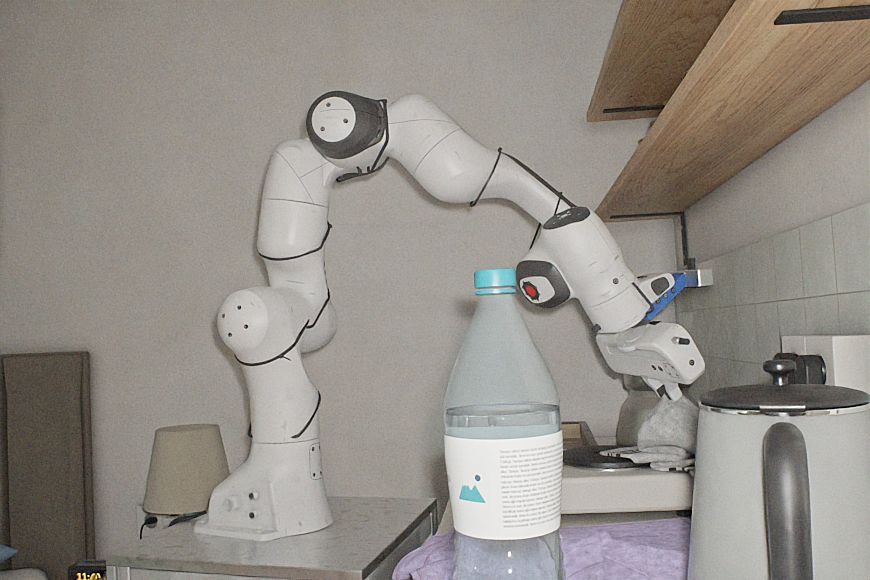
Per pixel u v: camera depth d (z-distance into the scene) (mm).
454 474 493
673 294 1014
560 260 970
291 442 1074
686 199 1444
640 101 1587
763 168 1090
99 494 1866
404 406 1777
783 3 555
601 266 946
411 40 1824
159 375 1862
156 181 1892
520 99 1781
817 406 450
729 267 1255
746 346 1183
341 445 1791
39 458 1798
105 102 1924
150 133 1902
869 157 761
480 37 1802
